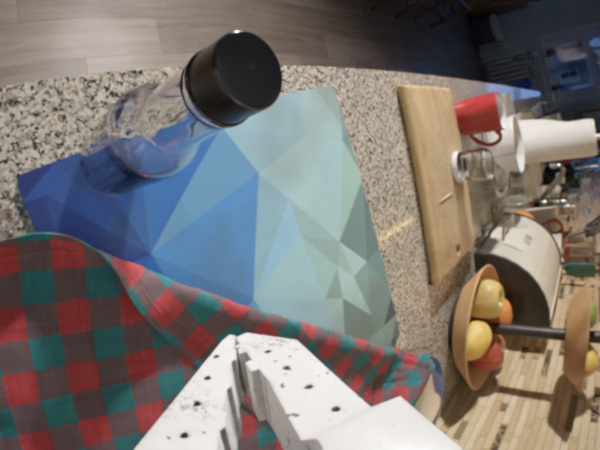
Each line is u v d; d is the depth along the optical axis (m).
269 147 0.321
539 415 0.500
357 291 0.406
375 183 0.447
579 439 0.412
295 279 0.337
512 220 0.832
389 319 0.455
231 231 0.288
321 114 0.375
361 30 2.097
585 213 1.355
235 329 0.274
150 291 0.222
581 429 0.428
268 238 0.315
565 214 1.426
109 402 0.207
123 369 0.215
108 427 0.204
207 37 1.302
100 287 0.210
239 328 0.276
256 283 0.303
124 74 0.228
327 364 0.359
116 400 0.210
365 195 0.429
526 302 0.657
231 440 0.068
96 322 0.206
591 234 0.837
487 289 0.577
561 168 1.345
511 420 0.517
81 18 0.951
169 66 1.187
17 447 0.158
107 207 0.218
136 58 1.096
